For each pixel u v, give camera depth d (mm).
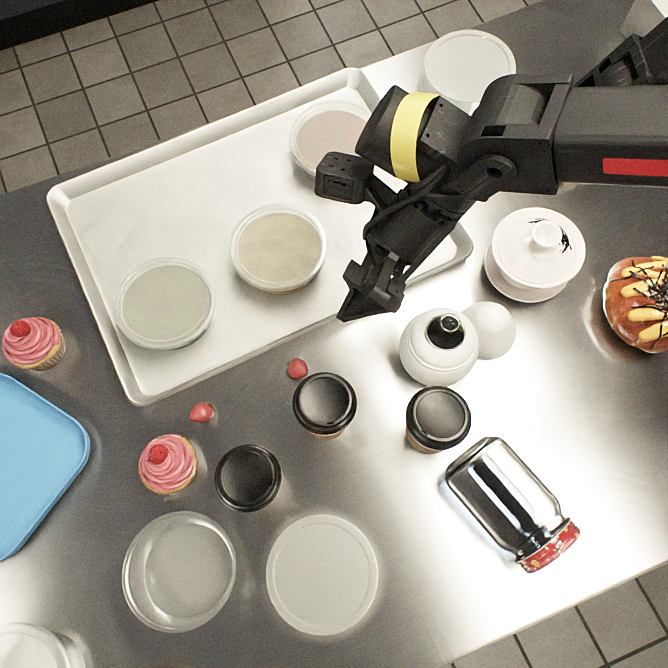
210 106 1985
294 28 2081
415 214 561
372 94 879
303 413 642
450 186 511
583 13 945
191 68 2036
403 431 743
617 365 764
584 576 687
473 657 1453
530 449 733
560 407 749
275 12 2105
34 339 733
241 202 848
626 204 837
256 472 626
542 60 919
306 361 774
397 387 761
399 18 2084
